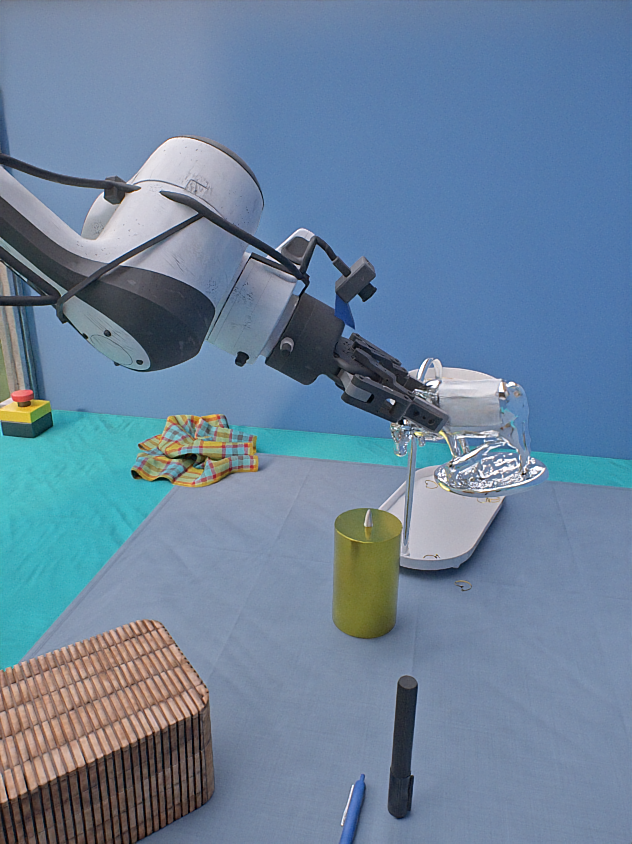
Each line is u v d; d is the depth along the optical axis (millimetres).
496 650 719
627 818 535
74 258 421
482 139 1055
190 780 523
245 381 1291
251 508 1009
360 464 1162
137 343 439
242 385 1295
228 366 1287
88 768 463
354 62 1052
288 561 876
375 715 632
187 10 1073
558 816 536
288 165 1129
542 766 581
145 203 450
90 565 863
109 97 1147
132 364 463
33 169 416
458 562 846
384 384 591
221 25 1071
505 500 1043
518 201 1077
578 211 1064
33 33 1134
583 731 617
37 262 420
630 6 954
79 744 476
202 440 1152
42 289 417
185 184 456
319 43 1052
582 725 624
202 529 950
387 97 1060
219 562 872
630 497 1057
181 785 519
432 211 1109
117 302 422
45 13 1119
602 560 886
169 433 1193
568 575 853
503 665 698
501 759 587
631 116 1003
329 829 524
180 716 499
